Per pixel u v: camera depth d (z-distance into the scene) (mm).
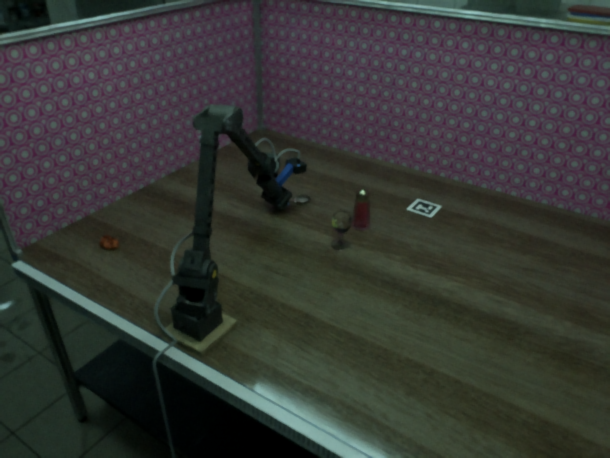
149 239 1705
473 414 1138
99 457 1944
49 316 1781
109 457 1945
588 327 1374
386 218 1832
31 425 2059
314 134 2378
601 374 1238
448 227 1786
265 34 2276
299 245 1684
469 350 1300
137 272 1555
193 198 1940
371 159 2244
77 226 1768
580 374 1237
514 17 1692
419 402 1164
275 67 2327
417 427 1109
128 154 1901
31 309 2636
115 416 2098
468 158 2018
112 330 1394
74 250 1649
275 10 2193
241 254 1639
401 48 1965
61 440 2003
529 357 1282
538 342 1325
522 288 1509
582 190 1837
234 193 1975
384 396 1177
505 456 1053
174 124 2048
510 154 1920
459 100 1933
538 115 1804
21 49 1462
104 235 1680
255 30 2273
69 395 1993
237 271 1564
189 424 1801
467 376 1229
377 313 1412
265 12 2225
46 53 1526
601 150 1744
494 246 1690
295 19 2160
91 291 1479
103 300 1447
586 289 1508
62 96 1611
